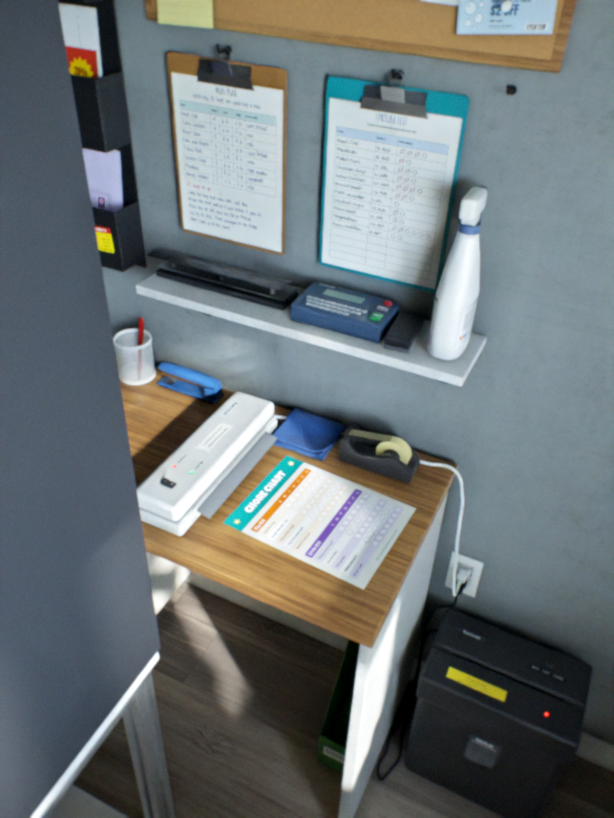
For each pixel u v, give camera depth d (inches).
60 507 28.21
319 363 56.26
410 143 43.20
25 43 20.50
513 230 43.75
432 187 44.05
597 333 44.90
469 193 40.52
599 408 47.62
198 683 71.76
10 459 24.83
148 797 49.60
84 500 29.55
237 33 44.85
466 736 58.56
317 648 75.51
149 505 46.92
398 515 50.04
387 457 52.19
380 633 45.79
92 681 34.58
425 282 47.75
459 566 60.89
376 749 63.21
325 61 43.33
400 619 52.72
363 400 56.29
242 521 49.00
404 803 63.27
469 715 56.58
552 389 48.40
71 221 24.16
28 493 26.22
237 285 51.24
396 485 52.55
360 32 41.04
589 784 65.31
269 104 45.90
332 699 63.68
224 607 79.28
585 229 41.85
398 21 39.83
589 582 56.06
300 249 51.32
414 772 65.17
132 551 34.39
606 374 46.11
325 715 63.28
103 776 64.20
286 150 47.63
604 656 59.62
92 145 50.91
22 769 31.31
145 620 37.79
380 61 41.91
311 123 45.83
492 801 61.97
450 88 40.99
